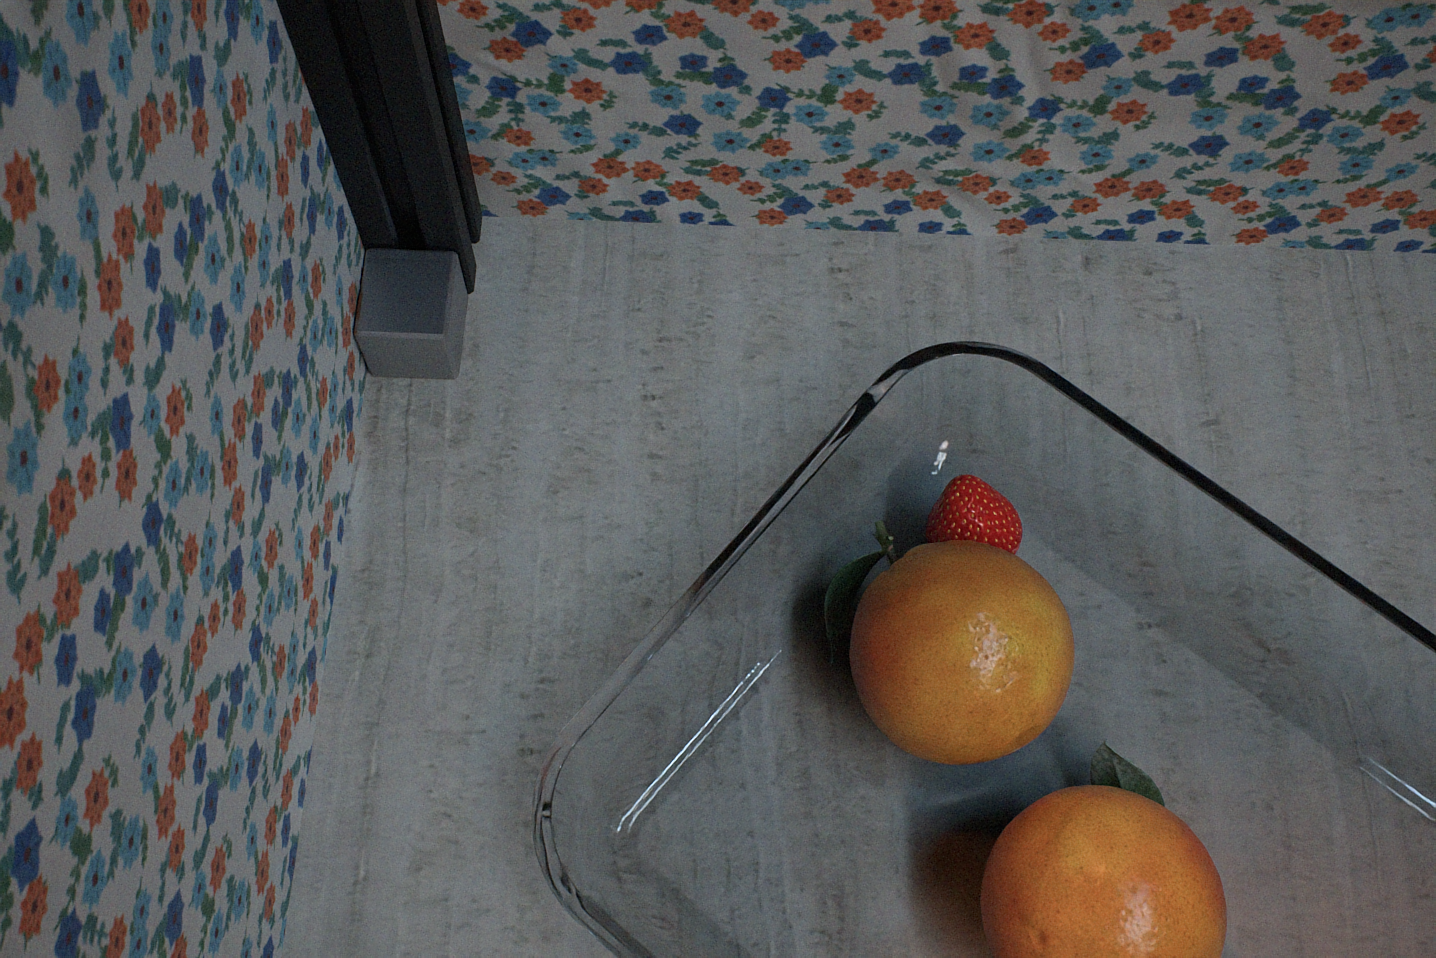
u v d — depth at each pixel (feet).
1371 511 1.934
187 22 1.277
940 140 1.904
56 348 1.047
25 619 1.015
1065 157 1.926
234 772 1.491
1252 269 2.082
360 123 1.709
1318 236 2.069
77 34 1.060
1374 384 2.011
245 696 1.517
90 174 1.092
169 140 1.246
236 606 1.476
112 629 1.166
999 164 1.945
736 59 1.775
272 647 1.606
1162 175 1.954
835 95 1.830
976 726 1.587
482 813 1.759
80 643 1.107
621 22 1.724
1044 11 1.681
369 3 1.520
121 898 1.207
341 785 1.770
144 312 1.206
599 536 1.905
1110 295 2.062
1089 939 1.461
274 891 1.651
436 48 1.710
